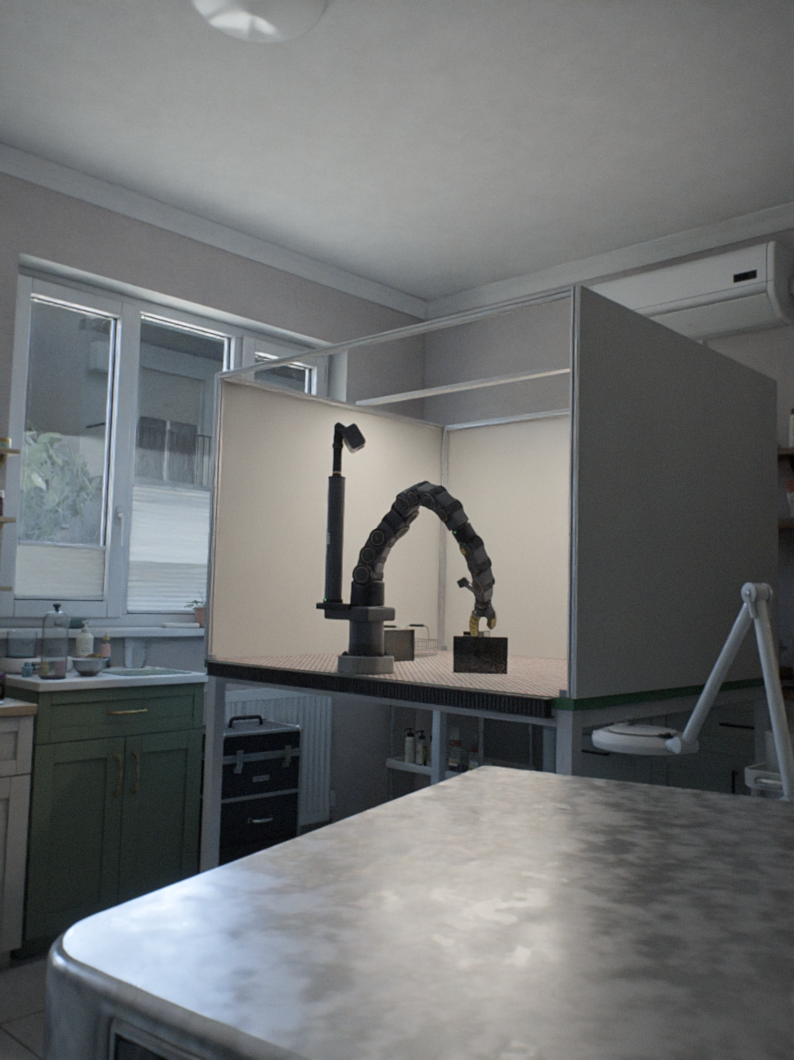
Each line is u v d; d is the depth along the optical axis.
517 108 2.888
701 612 2.525
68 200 3.435
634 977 0.383
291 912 0.450
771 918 0.459
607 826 0.639
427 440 3.844
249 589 3.141
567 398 4.218
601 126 2.984
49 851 2.847
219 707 2.973
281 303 4.160
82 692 2.936
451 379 4.710
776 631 2.909
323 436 3.415
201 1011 0.342
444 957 0.399
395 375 4.685
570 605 2.082
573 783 0.787
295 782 3.486
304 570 3.325
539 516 3.569
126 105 2.929
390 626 3.236
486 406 4.540
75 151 3.246
